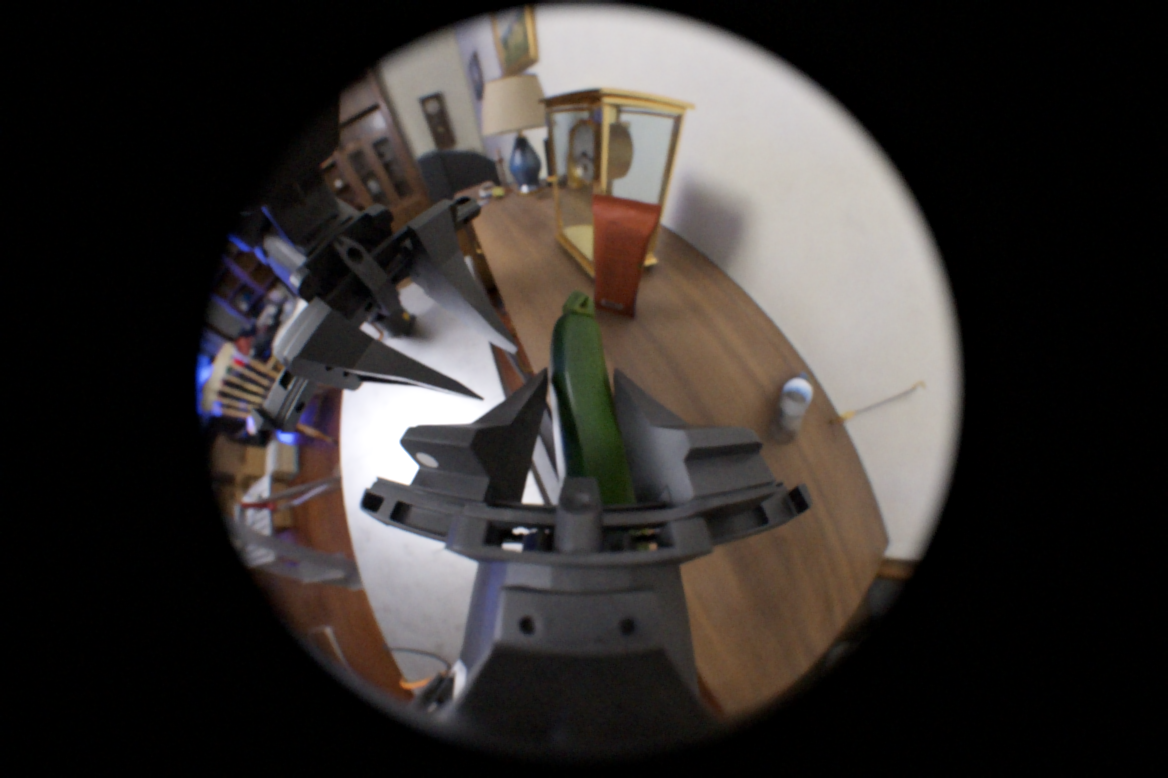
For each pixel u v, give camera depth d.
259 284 1.050
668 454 0.062
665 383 0.302
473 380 0.286
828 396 0.280
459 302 0.095
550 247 0.449
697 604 0.176
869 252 0.129
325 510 0.897
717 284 0.393
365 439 0.250
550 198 0.594
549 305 0.368
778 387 0.293
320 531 0.818
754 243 0.318
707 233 0.409
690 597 0.182
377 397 0.280
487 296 0.510
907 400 0.129
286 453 0.929
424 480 0.056
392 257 0.086
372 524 0.198
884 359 0.160
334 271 0.055
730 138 0.212
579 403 0.111
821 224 0.179
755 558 0.192
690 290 0.382
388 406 0.273
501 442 0.068
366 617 0.607
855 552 0.152
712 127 0.220
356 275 0.060
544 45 0.260
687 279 0.396
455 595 0.170
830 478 0.219
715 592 0.180
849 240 0.150
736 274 0.400
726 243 0.379
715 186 0.313
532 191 0.621
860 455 0.229
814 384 0.292
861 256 0.144
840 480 0.214
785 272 0.288
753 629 0.143
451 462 0.055
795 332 0.323
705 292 0.381
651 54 0.156
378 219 0.057
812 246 0.214
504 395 0.278
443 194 0.835
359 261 0.056
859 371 0.212
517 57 0.368
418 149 1.525
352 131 0.806
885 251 0.105
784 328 0.345
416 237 0.066
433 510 0.056
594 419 0.109
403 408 0.271
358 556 0.174
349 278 0.057
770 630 0.136
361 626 0.562
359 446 0.245
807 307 0.276
